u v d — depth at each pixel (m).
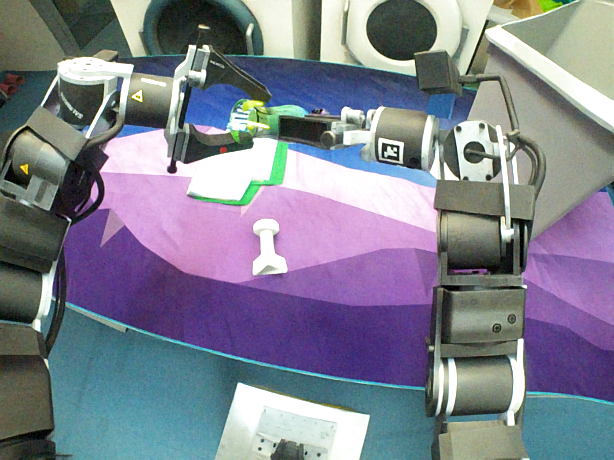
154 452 1.066
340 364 0.523
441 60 0.204
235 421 0.752
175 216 0.670
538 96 0.402
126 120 0.290
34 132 0.244
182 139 0.345
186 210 0.676
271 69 0.911
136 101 0.279
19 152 0.231
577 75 0.520
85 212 0.304
